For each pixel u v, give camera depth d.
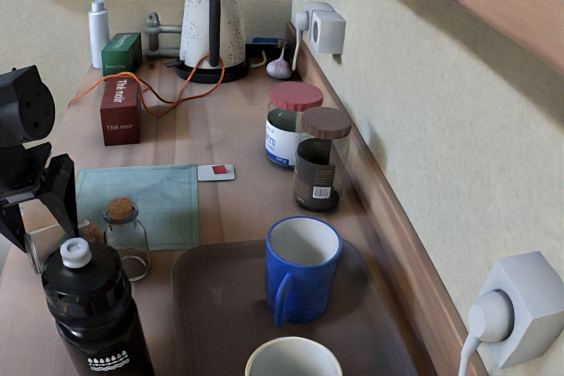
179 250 0.606
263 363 0.392
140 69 1.093
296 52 0.924
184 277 0.554
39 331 0.469
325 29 0.788
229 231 0.644
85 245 0.314
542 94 0.317
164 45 1.231
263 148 0.826
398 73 0.590
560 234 0.302
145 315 0.512
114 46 1.016
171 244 0.612
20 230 0.540
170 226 0.640
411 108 0.559
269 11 1.228
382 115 0.655
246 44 1.165
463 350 0.331
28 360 0.433
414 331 0.517
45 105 0.427
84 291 0.303
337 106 0.823
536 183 0.332
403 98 0.581
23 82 0.393
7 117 0.390
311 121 0.618
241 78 1.071
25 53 1.153
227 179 0.738
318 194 0.656
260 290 0.556
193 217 0.660
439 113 0.490
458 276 0.458
